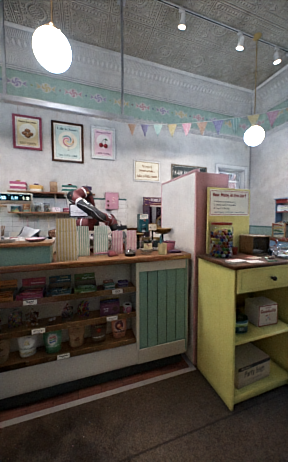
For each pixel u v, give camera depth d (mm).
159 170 3899
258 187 4462
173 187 1863
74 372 1306
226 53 3177
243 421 1144
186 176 1630
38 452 993
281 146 3934
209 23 2686
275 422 1138
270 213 4191
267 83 3852
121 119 2453
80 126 3376
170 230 1917
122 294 1540
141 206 3831
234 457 972
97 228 1457
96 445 1024
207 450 1001
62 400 1276
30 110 3130
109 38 2909
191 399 1282
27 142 3128
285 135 3853
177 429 1101
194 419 1155
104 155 3535
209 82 3823
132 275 1515
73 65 3229
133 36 2878
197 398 1289
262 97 4178
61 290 1279
